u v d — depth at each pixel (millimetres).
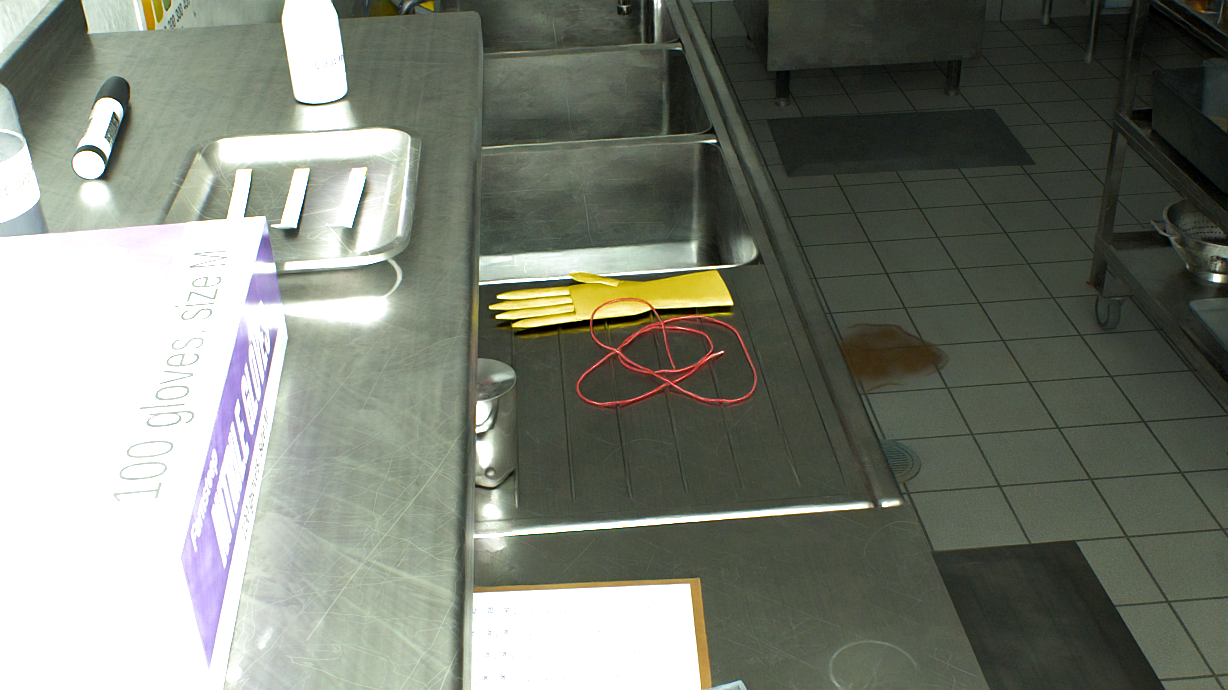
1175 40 5429
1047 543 2812
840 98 5022
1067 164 4441
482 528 1452
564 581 1374
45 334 506
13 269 553
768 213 2089
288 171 780
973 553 2788
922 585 1349
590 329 1825
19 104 873
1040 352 3456
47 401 466
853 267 3886
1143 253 3376
